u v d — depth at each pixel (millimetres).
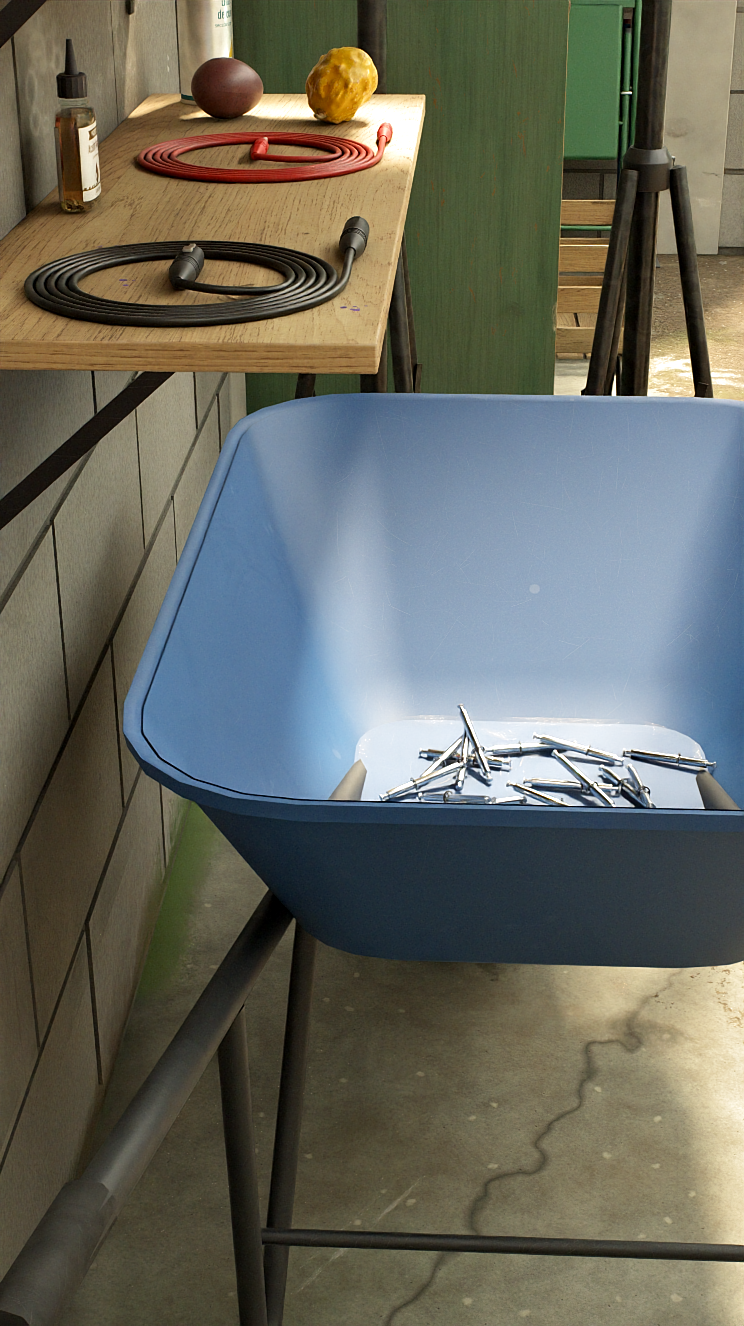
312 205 1497
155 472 2102
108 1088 1898
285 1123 1584
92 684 1774
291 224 1435
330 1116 1858
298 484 1937
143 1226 1719
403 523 1945
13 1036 1487
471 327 2803
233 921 2172
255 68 2654
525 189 2708
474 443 1979
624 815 1214
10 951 1471
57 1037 1656
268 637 1716
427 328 2807
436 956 1427
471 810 1219
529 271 2761
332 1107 1870
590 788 1695
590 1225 1718
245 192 1543
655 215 2444
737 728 1766
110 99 1796
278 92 2667
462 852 1286
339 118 1824
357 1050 1953
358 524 1942
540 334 2802
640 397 1999
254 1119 1854
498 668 1876
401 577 1920
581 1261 1677
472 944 1407
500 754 1782
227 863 2287
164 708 1398
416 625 1898
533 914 1360
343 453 1975
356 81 1802
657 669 1868
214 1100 1881
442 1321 1613
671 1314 1619
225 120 1857
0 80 1383
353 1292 1644
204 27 1908
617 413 1987
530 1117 1855
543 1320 1613
